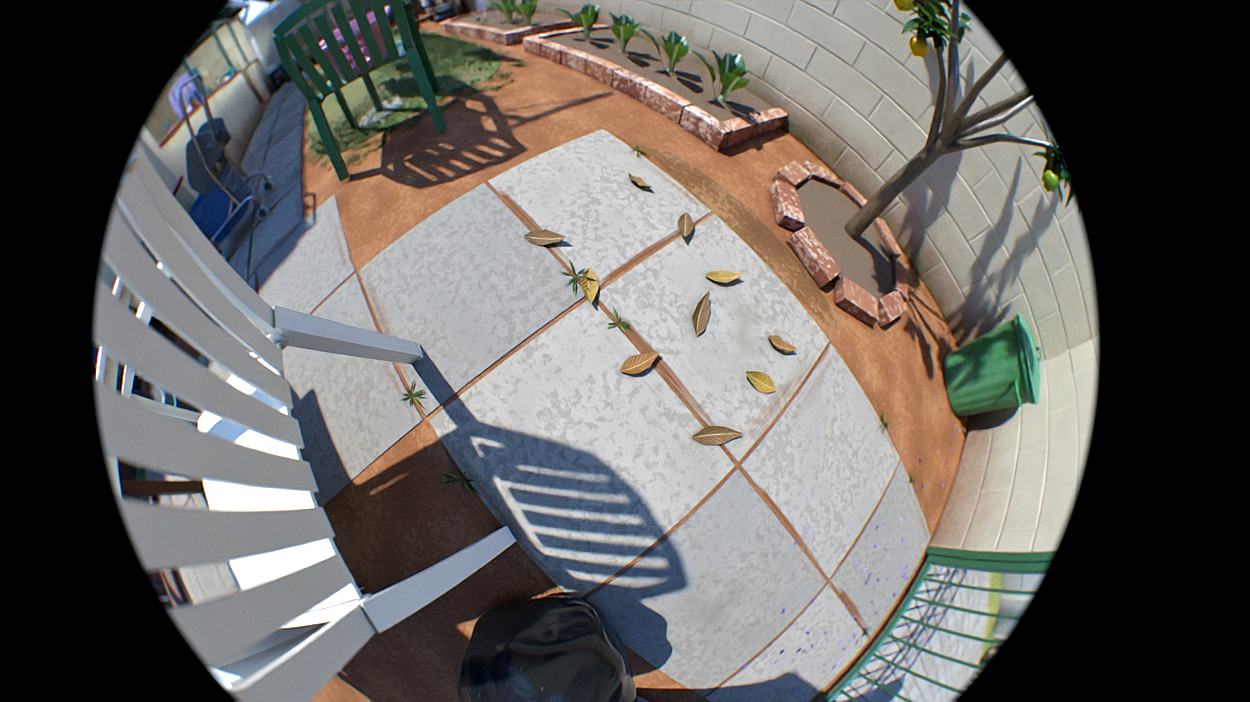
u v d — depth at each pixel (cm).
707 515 65.8
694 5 93.6
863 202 101.8
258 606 6.6
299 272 79.8
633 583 59.8
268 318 28.2
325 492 59.2
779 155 112.5
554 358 75.8
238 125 102.9
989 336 56.4
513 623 41.3
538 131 104.1
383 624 20.1
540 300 80.3
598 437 70.7
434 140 102.2
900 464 70.2
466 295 79.7
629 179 96.3
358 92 128.6
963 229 62.2
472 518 63.0
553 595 58.1
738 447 71.4
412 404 69.9
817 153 116.4
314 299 76.9
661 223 90.8
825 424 74.1
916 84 42.1
